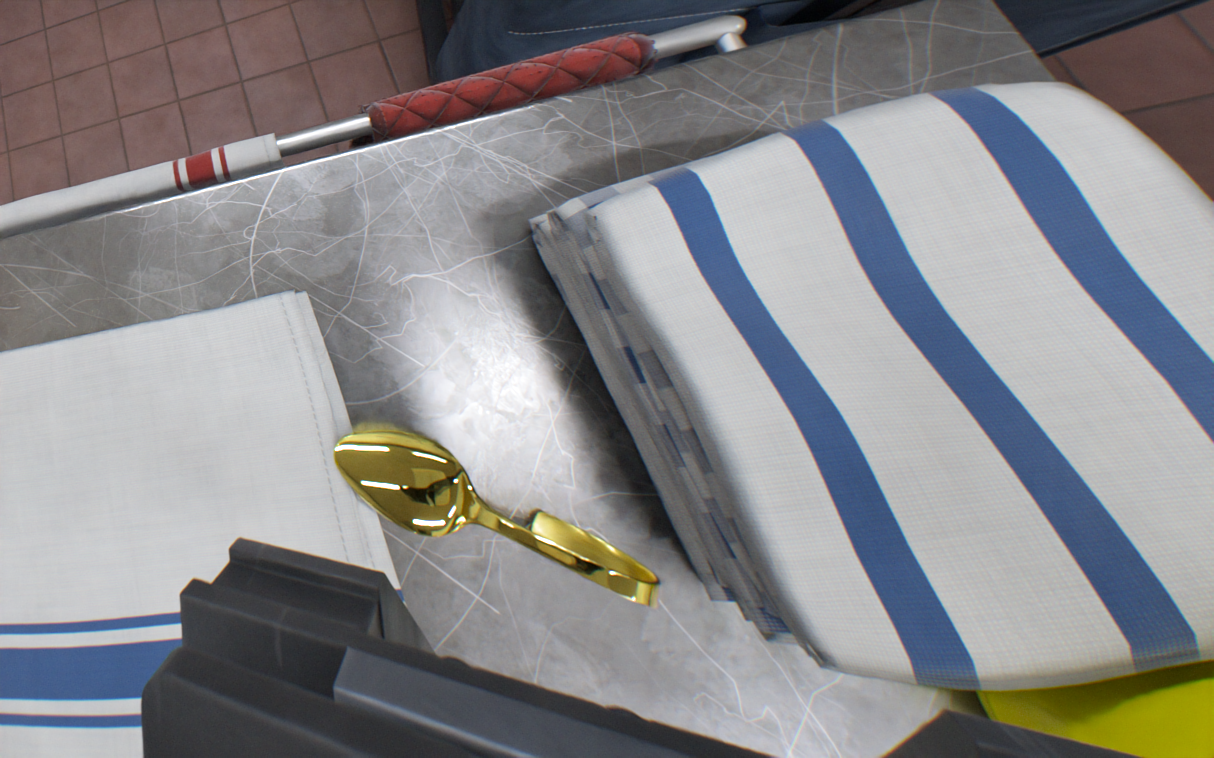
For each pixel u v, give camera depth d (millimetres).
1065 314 190
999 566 178
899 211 209
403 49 1226
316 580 95
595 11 680
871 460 195
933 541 185
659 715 243
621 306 237
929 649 178
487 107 414
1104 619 168
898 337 201
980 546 181
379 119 428
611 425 274
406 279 317
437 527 277
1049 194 197
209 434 322
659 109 302
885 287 205
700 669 243
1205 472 172
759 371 209
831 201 214
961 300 199
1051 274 193
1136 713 175
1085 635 169
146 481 326
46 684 314
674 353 216
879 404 198
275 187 353
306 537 294
